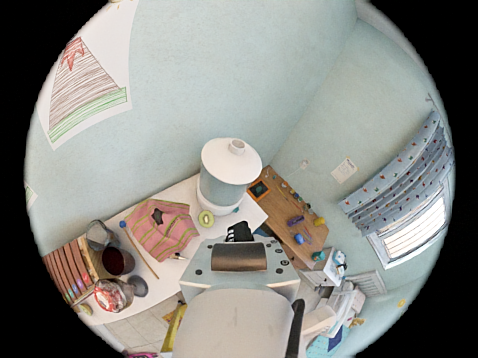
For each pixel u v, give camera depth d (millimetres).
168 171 399
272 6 122
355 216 779
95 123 126
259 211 502
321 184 1052
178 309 565
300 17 168
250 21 156
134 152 249
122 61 93
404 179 366
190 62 186
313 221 1104
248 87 353
